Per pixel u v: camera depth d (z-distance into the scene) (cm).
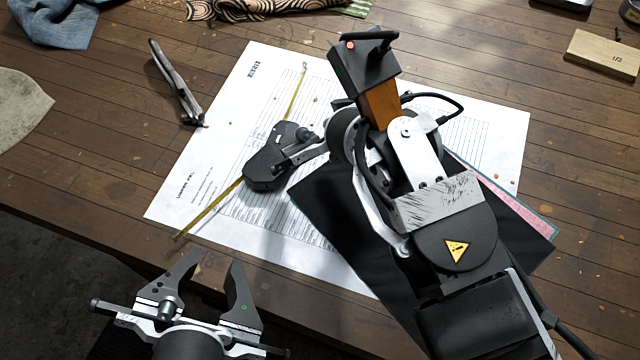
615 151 59.8
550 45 69.5
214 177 58.7
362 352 49.5
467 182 31.2
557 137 61.0
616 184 57.3
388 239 31.5
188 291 130.0
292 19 73.2
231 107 64.4
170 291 38.8
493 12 73.3
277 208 56.3
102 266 144.0
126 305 137.7
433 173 32.2
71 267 144.0
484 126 62.1
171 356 33.2
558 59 68.1
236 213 56.1
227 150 60.7
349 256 52.8
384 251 53.1
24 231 150.4
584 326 48.8
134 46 70.7
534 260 52.3
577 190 57.0
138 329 36.0
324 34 71.4
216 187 57.9
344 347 51.6
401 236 34.7
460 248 30.1
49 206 56.9
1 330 134.6
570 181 57.7
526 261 52.2
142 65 68.7
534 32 71.0
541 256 52.5
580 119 62.5
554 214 55.4
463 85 65.8
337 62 32.4
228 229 55.0
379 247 53.3
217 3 70.5
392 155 33.4
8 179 59.0
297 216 55.7
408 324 49.0
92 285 141.0
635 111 63.0
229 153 60.5
